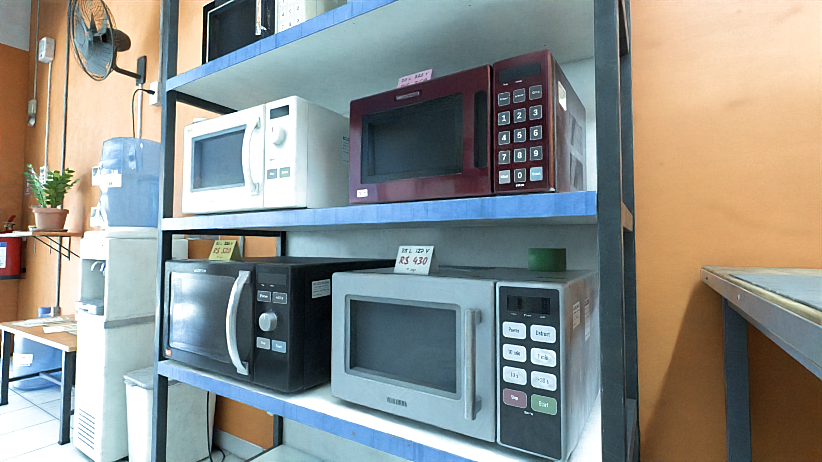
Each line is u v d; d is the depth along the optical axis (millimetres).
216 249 1120
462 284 682
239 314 953
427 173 786
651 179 914
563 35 880
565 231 999
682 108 887
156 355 1153
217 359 995
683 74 889
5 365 2195
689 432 858
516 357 626
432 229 1203
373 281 788
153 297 1717
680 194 883
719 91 853
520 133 680
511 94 692
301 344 885
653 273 905
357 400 799
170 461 1517
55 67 3018
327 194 1018
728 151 841
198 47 1960
